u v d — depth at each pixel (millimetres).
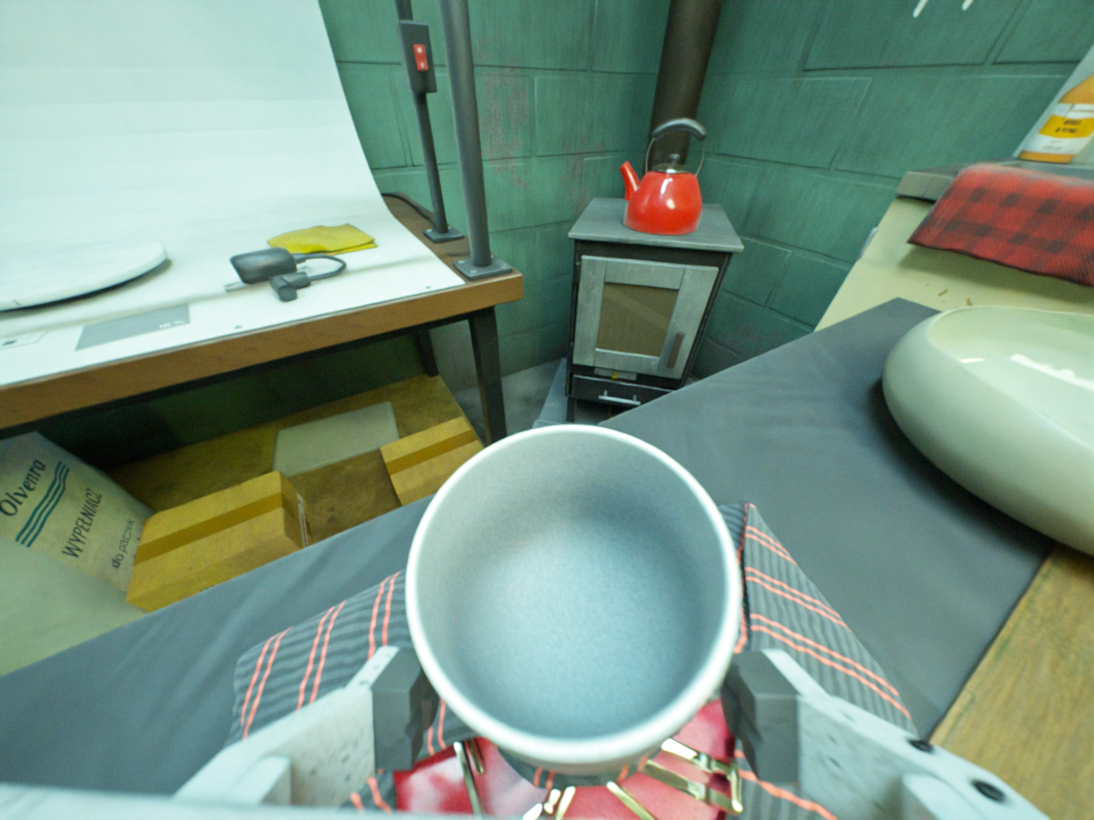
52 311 422
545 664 117
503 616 126
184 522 721
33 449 598
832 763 61
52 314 416
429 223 721
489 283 498
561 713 104
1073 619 193
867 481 269
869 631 192
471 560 120
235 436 1099
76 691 171
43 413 337
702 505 82
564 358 1717
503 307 1381
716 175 1211
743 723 73
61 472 633
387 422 1123
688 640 102
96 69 585
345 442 1056
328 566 219
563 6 912
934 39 722
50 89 573
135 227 628
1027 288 458
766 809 129
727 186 1193
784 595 186
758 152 1077
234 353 390
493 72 924
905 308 494
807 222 1033
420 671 79
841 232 973
